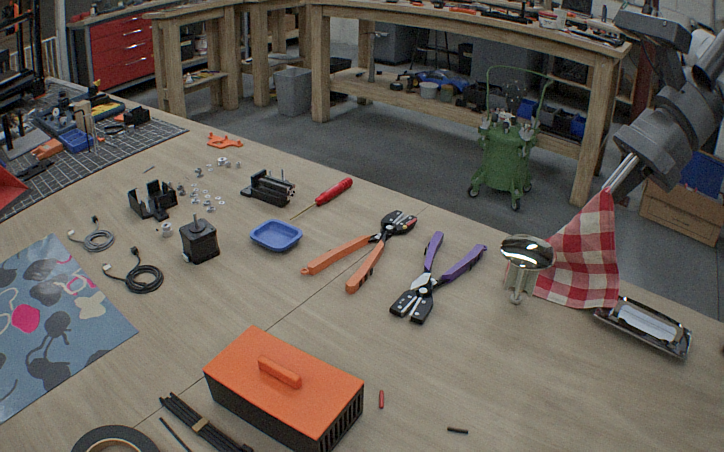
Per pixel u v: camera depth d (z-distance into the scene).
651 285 1.723
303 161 0.876
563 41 1.923
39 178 0.820
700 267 1.817
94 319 0.493
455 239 0.666
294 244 0.648
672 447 0.334
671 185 0.420
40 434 0.333
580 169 2.198
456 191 2.393
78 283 0.547
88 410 0.378
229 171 0.839
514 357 0.473
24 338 0.443
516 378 0.447
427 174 2.550
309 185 0.795
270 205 0.736
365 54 3.333
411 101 2.781
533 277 0.520
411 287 0.557
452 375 0.455
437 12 2.265
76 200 0.744
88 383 0.409
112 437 0.347
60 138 0.977
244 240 0.653
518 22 2.077
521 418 0.402
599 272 0.547
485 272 0.601
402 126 3.169
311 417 0.354
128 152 0.917
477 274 0.598
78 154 0.921
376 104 3.570
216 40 3.261
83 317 0.493
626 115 3.873
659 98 0.454
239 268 0.598
